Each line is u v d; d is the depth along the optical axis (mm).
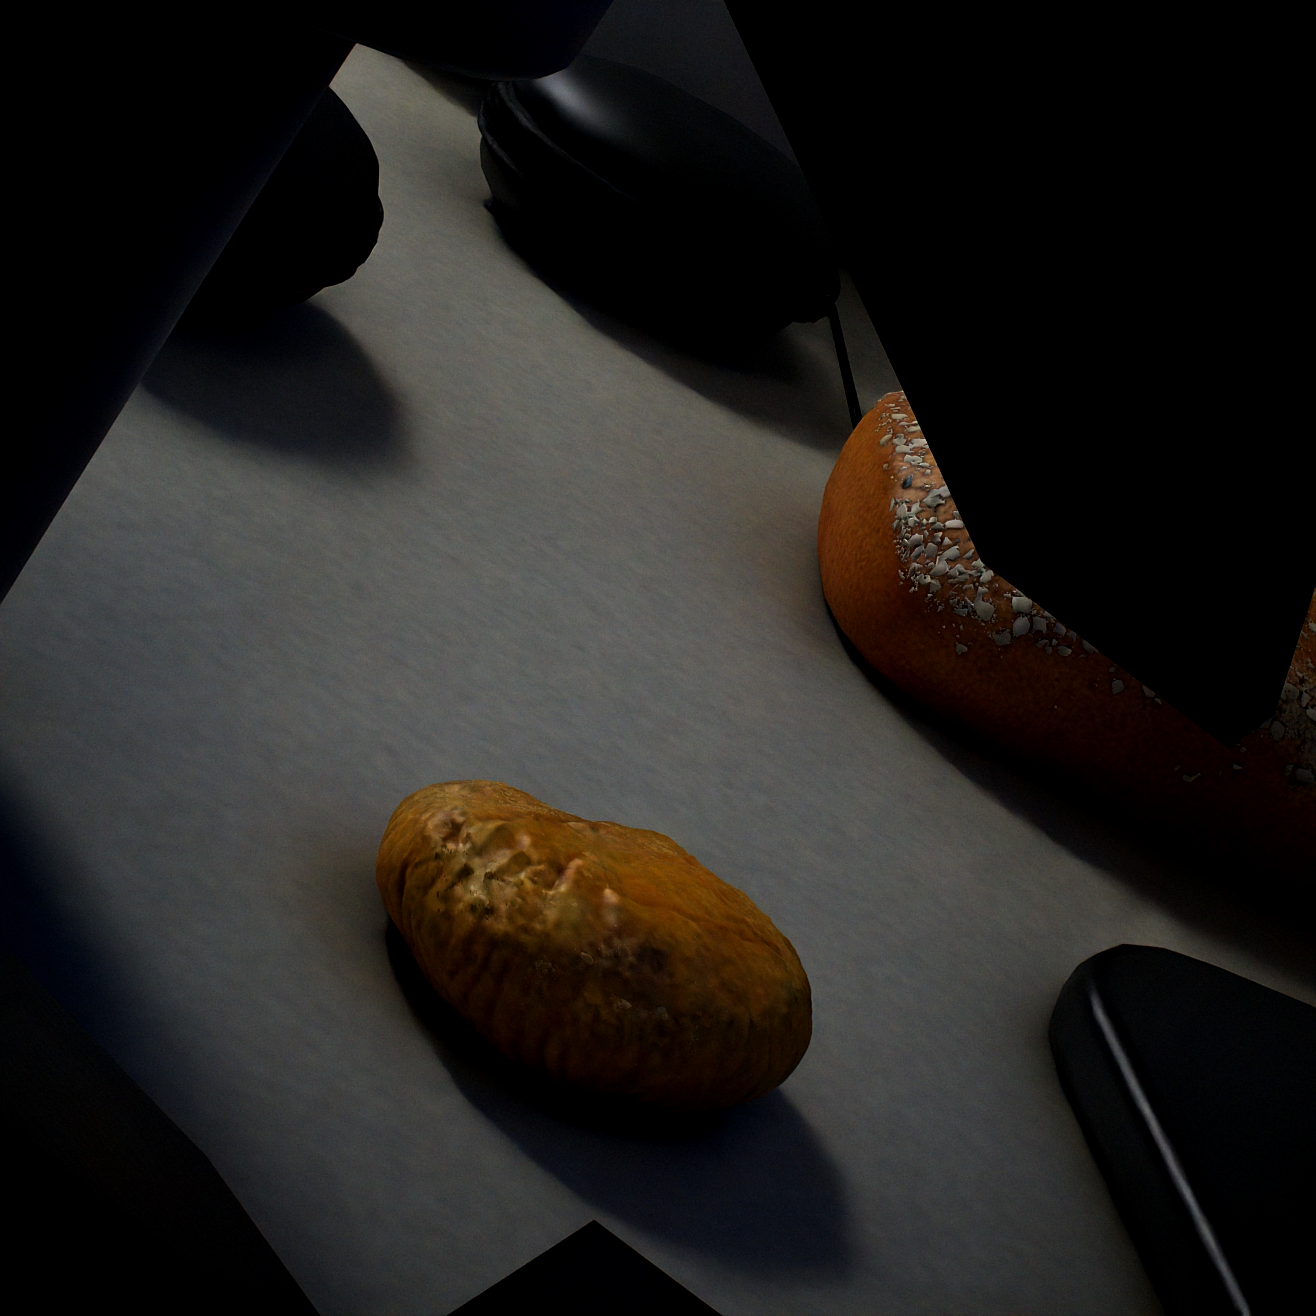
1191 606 73
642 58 710
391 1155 293
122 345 168
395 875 326
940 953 407
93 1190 58
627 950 318
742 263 595
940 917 418
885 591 486
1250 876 493
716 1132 331
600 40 706
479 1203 293
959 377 77
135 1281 60
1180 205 63
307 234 462
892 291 78
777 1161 332
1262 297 65
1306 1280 344
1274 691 75
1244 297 64
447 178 623
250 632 382
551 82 607
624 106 602
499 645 422
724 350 619
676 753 421
